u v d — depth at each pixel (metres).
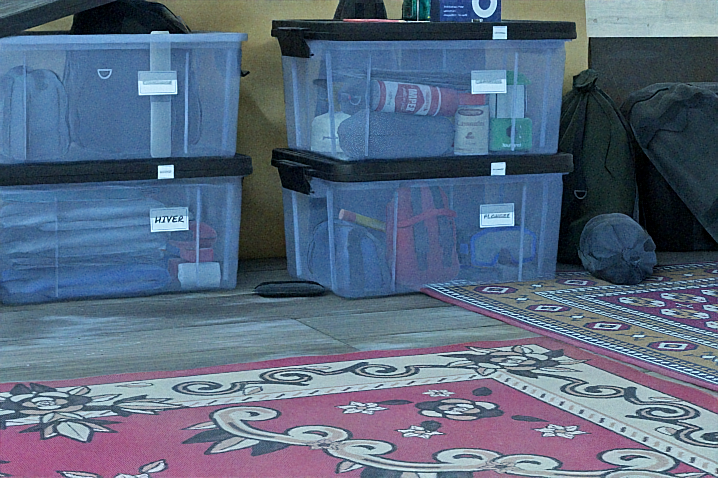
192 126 3.742
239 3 4.148
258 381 2.827
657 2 4.676
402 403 2.681
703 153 3.950
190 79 3.722
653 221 4.270
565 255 4.066
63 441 2.446
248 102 4.159
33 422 2.553
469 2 3.820
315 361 2.977
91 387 2.783
